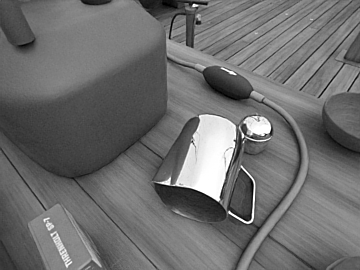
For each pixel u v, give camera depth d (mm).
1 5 179
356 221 279
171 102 442
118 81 265
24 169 338
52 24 233
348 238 265
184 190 304
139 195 306
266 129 317
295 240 264
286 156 349
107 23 258
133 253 256
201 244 262
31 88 211
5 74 210
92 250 201
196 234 270
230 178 243
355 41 1981
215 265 247
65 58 225
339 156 348
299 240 264
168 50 592
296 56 2168
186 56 568
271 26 2672
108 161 326
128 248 260
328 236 267
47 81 214
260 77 500
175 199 291
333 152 353
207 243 263
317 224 277
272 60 2120
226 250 258
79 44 235
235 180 255
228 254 255
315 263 247
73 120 245
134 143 371
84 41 239
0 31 222
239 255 254
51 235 182
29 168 339
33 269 247
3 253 243
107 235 270
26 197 306
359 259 216
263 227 265
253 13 2971
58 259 170
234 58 2154
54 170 308
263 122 322
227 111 422
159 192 264
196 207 292
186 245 262
